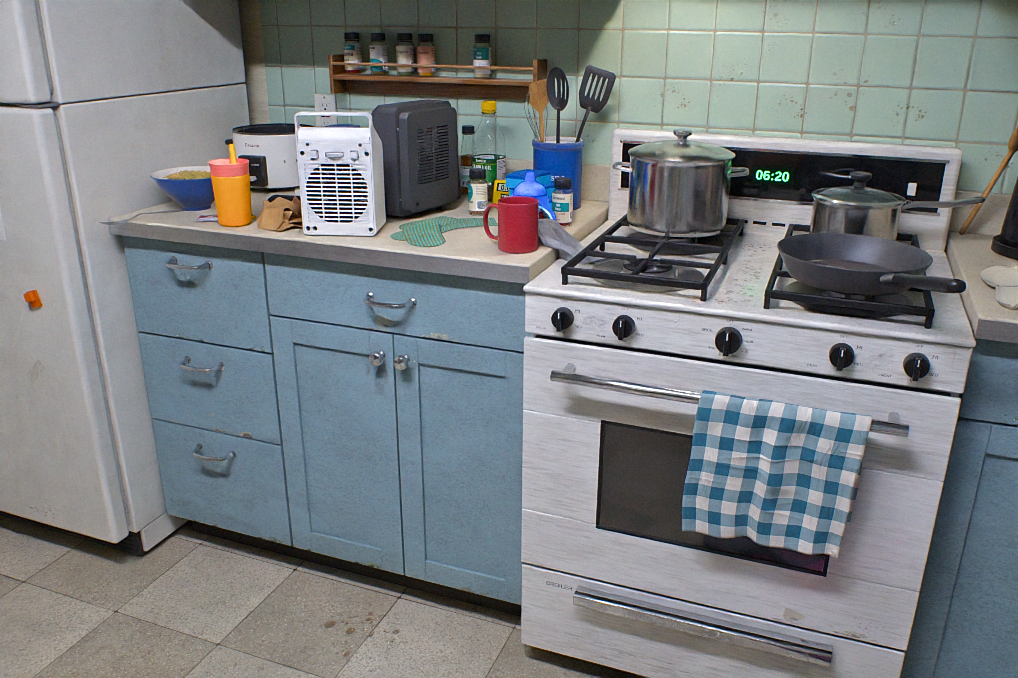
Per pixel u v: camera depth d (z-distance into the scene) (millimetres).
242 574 2191
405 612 2058
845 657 1591
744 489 1478
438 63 2206
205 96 2220
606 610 1712
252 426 2043
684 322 1496
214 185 1843
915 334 1357
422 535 1963
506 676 1861
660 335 1520
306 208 1784
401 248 1714
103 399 2037
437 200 1989
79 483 2108
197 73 2181
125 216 1969
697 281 1490
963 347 1342
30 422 2099
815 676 1628
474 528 1911
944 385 1372
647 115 2059
